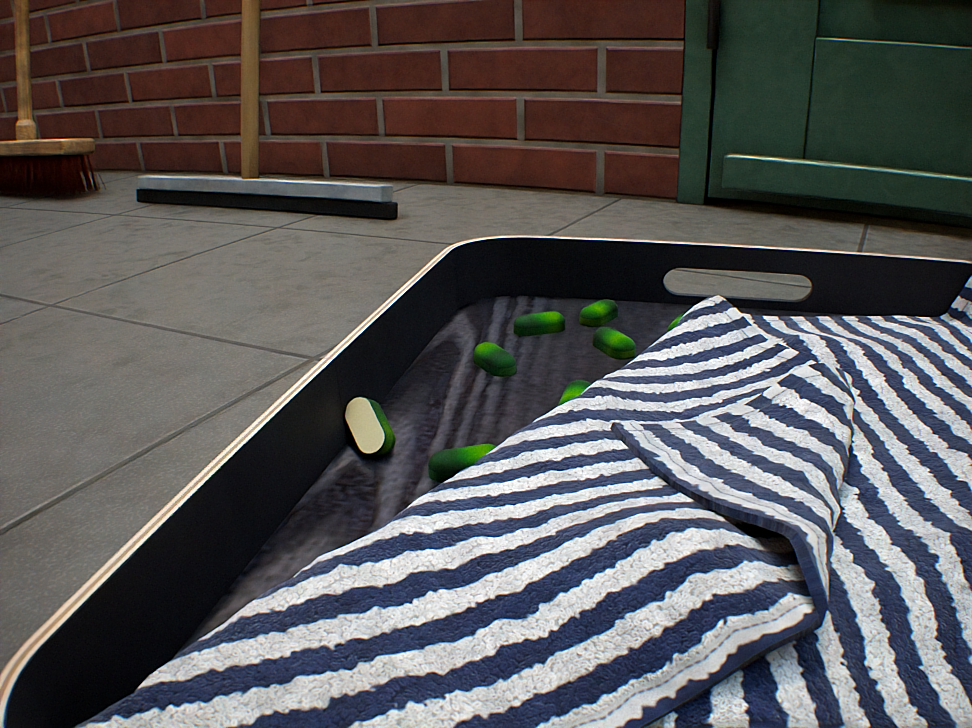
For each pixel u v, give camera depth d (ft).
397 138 3.549
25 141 3.715
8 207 3.696
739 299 1.782
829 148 2.700
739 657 0.660
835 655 0.712
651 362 1.415
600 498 0.929
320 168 3.843
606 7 2.813
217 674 0.665
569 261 1.832
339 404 1.198
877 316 1.687
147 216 3.196
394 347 1.422
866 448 1.089
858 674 0.699
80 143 3.659
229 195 3.223
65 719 0.616
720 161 2.923
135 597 0.723
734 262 1.739
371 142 3.626
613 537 0.809
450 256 1.726
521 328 1.647
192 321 1.905
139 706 0.619
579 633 0.730
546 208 3.018
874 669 0.708
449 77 3.272
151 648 0.751
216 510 0.868
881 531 0.896
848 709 0.657
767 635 0.666
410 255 2.411
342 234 2.706
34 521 1.090
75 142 3.632
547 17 2.940
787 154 2.786
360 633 0.729
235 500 0.909
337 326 1.836
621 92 2.962
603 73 2.956
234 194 3.209
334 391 1.174
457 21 3.121
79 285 2.257
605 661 0.703
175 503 0.803
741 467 0.975
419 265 2.302
